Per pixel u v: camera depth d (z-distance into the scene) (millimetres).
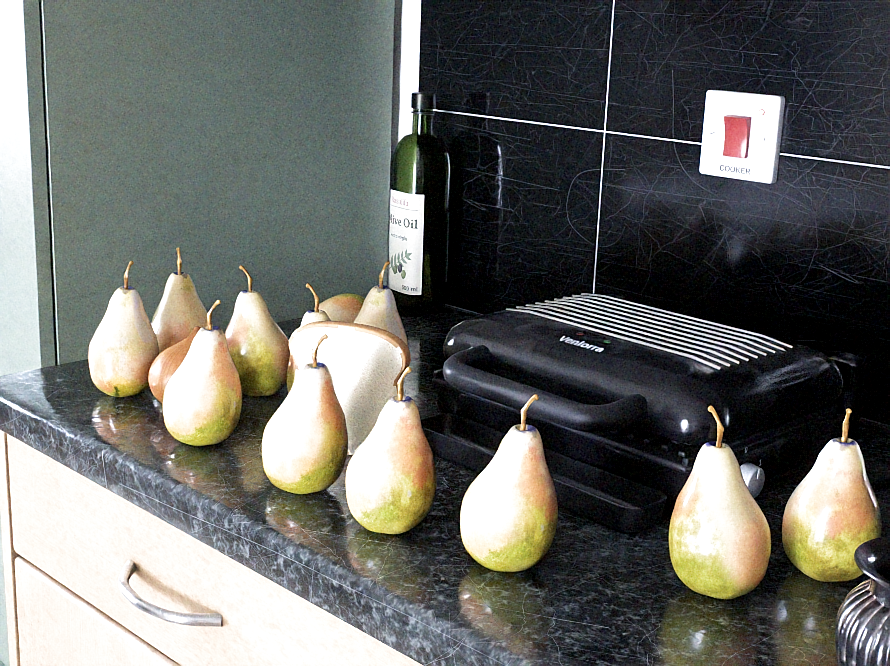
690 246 1327
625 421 938
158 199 1387
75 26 1273
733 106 1254
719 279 1308
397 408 890
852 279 1203
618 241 1393
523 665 750
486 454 1024
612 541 923
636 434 982
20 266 1324
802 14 1195
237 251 1479
